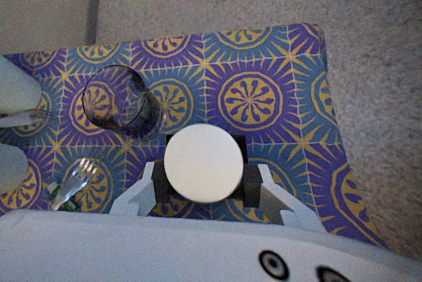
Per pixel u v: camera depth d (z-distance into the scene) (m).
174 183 0.128
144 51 0.357
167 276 0.085
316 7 1.238
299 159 0.275
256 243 0.092
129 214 0.119
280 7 1.281
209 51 0.334
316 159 0.271
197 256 0.090
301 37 0.310
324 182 0.264
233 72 0.320
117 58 0.364
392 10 1.164
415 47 1.107
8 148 0.327
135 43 0.364
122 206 0.124
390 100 1.065
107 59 0.368
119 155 0.323
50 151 0.348
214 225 0.101
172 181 0.128
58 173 0.335
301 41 0.309
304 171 0.271
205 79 0.326
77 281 0.088
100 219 0.109
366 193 0.995
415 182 0.989
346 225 0.252
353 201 0.256
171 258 0.090
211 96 0.318
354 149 1.037
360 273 0.086
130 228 0.103
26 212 0.118
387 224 0.969
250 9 1.316
